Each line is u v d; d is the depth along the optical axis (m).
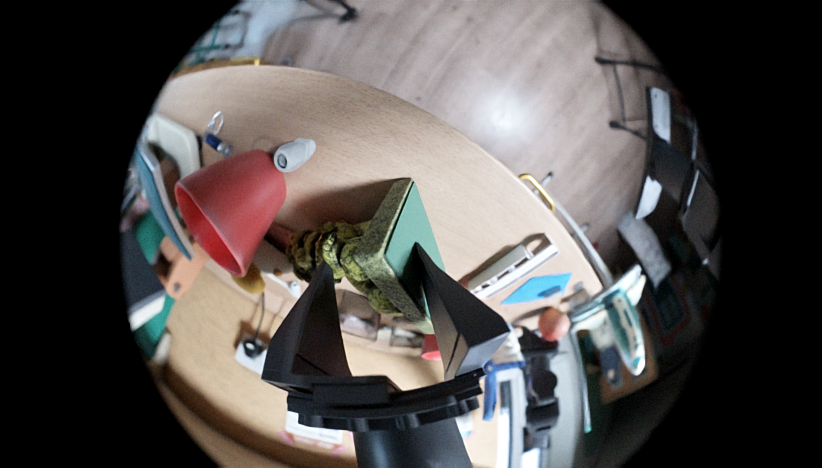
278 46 0.282
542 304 0.304
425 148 0.118
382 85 0.627
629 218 0.911
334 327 0.093
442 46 0.457
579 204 1.005
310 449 0.140
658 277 0.462
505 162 0.896
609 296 0.293
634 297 0.350
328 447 0.170
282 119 0.091
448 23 0.344
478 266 0.213
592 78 0.325
